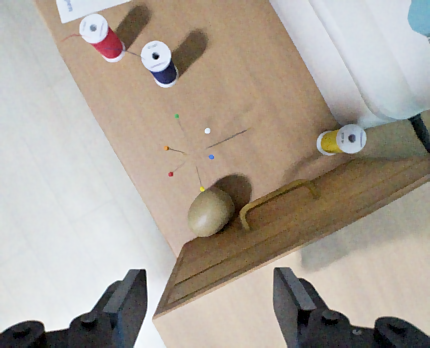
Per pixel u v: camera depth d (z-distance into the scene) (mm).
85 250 1071
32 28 1015
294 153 296
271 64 290
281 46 288
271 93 292
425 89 183
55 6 290
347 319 85
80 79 295
